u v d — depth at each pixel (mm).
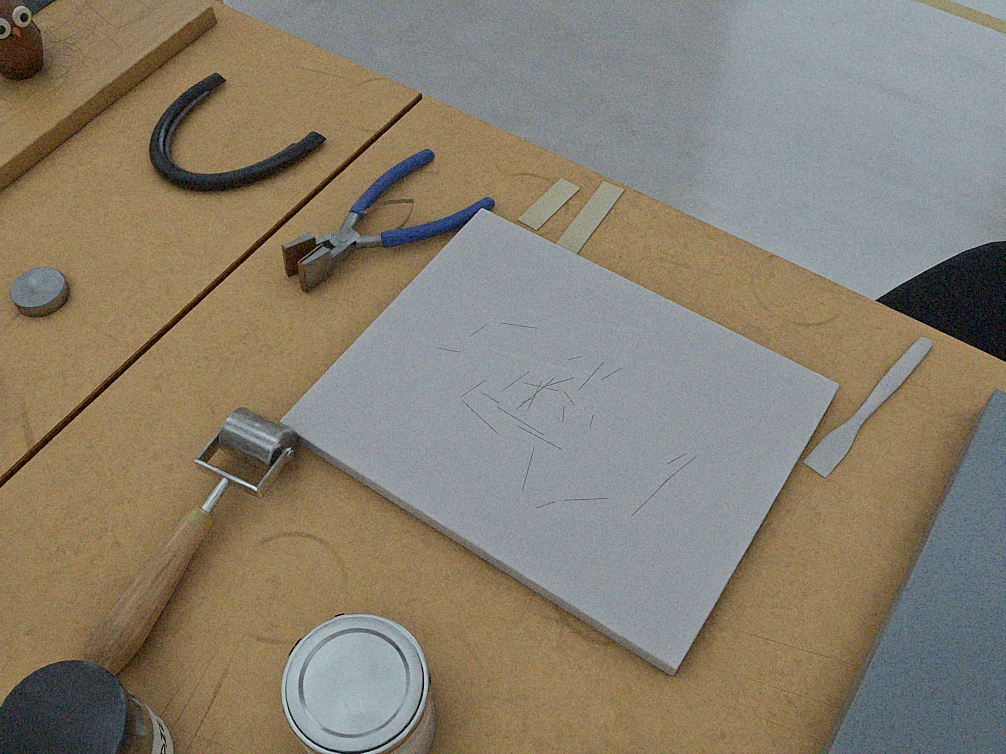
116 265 750
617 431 649
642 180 1885
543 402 662
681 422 654
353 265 751
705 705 562
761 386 671
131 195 793
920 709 530
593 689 567
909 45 2136
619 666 574
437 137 834
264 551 615
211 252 758
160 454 655
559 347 689
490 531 607
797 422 654
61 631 584
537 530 608
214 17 918
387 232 746
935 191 1876
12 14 797
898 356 705
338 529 624
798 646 582
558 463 635
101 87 840
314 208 785
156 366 696
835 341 712
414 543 619
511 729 553
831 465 651
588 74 2066
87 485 641
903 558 614
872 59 2106
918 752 517
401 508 633
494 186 800
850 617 592
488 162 816
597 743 549
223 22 925
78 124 834
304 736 477
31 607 592
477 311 707
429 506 617
